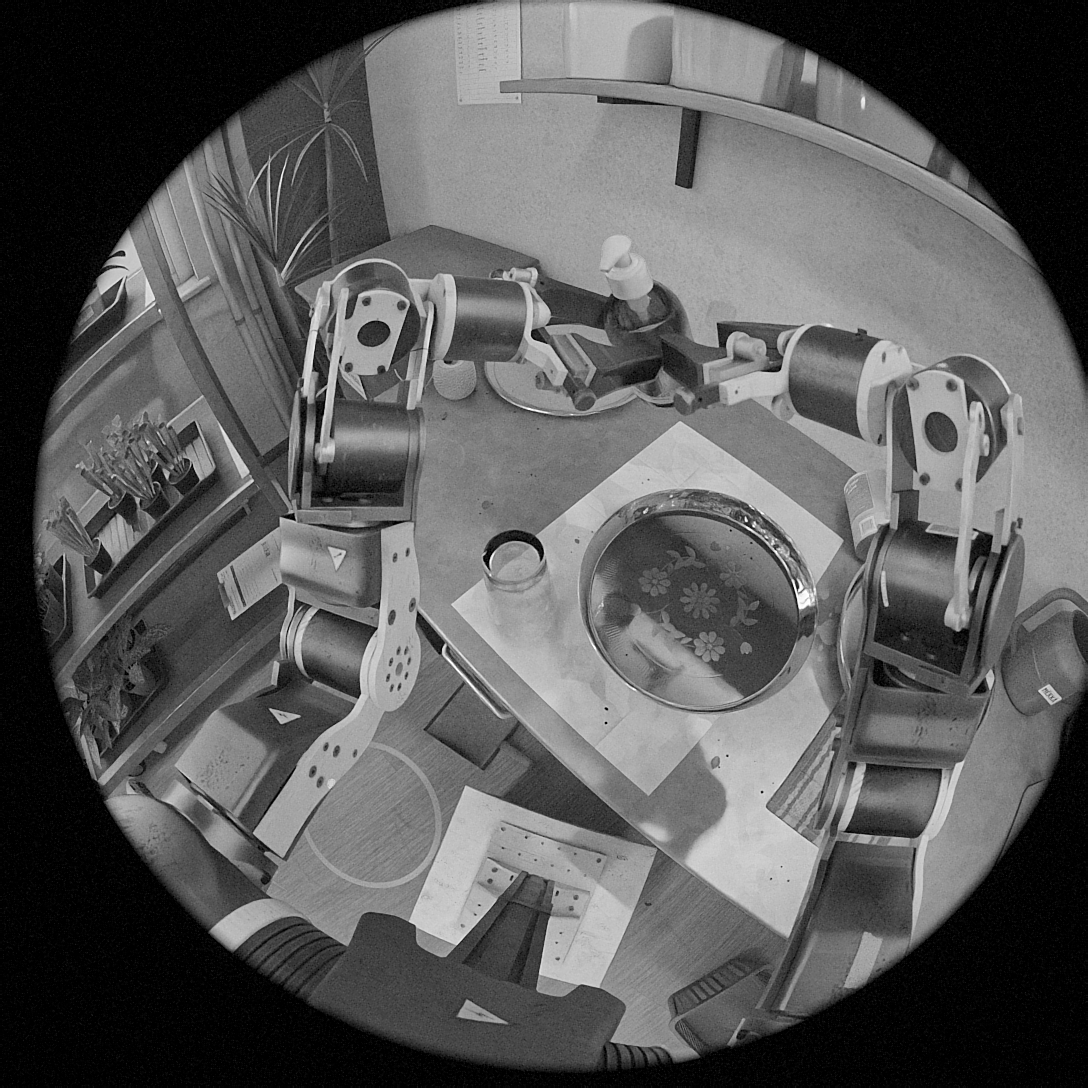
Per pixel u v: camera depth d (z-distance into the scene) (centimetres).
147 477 85.5
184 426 104.7
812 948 13.1
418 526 59.3
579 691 48.2
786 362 22.4
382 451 25.2
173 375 121.6
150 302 51.6
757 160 44.9
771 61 24.1
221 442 99.9
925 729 17.1
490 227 91.6
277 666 25.9
